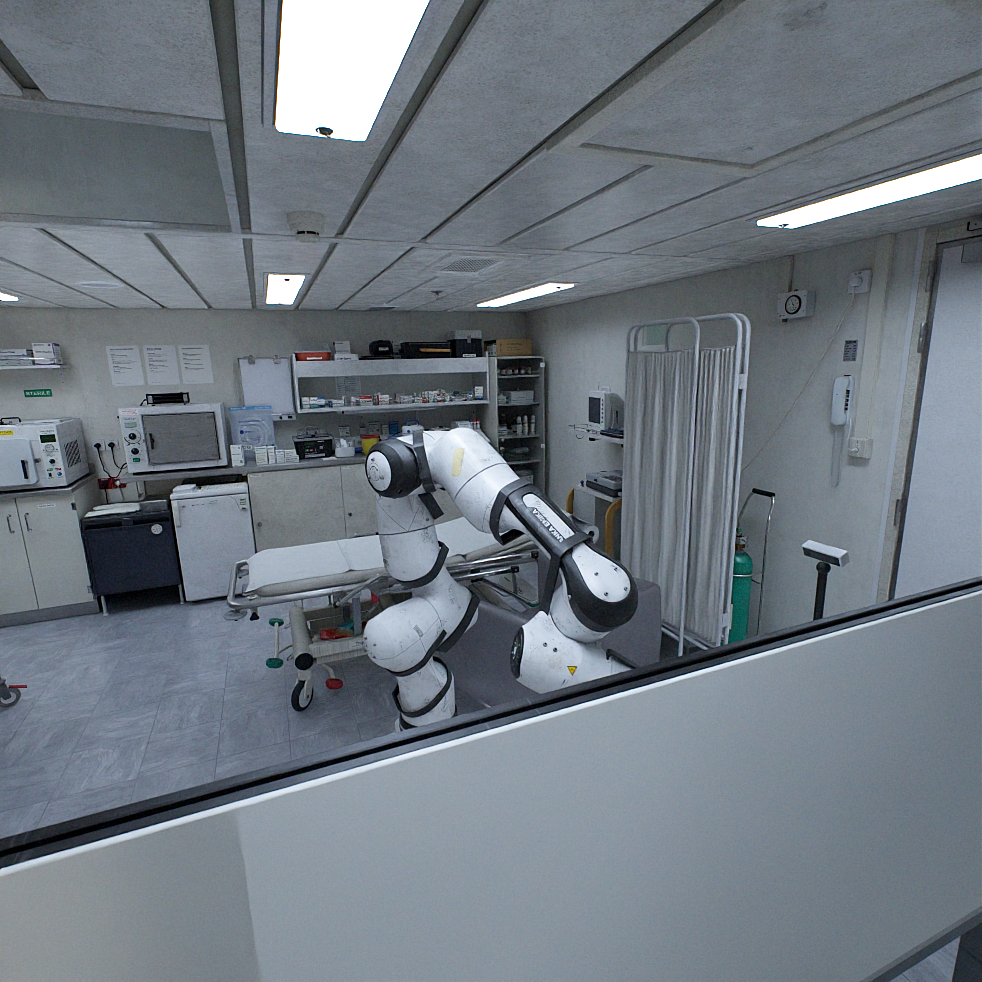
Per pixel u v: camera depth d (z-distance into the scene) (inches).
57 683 122.76
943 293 81.87
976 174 56.26
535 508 32.48
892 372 89.71
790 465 109.16
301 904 16.86
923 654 27.05
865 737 26.54
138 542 153.77
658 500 113.02
